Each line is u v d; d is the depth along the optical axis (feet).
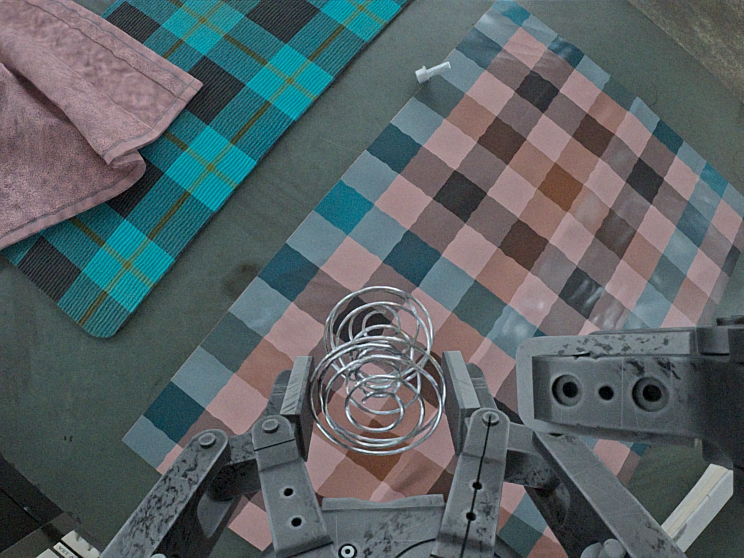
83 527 1.078
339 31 1.340
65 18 1.247
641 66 1.472
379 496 1.168
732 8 4.212
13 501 1.355
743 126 1.498
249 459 0.391
